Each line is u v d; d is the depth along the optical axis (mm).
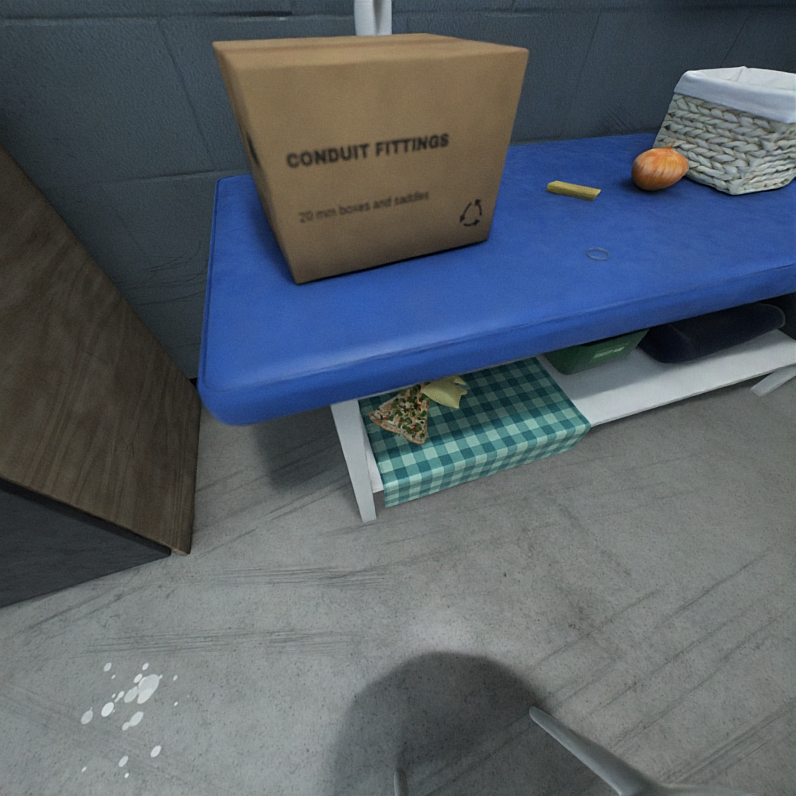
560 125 861
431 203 407
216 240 515
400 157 353
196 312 949
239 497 951
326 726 654
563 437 847
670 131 658
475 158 389
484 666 712
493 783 607
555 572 827
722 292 450
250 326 371
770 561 842
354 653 726
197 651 729
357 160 339
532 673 705
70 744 639
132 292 855
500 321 385
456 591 801
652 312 433
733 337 1006
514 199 596
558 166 701
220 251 489
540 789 602
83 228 722
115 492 645
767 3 792
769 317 1021
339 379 348
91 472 598
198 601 789
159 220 753
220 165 711
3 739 644
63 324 620
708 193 609
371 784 606
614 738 643
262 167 320
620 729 651
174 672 707
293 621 764
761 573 825
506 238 505
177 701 678
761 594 796
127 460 703
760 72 611
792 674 703
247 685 693
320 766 621
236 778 611
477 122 360
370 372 354
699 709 669
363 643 738
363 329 370
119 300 822
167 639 743
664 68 832
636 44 774
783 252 477
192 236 798
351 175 347
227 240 508
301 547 865
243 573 827
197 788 604
